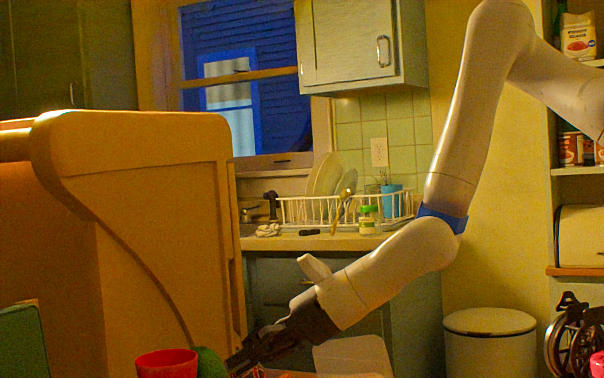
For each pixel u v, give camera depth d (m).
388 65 2.335
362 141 2.739
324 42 2.448
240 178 3.002
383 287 0.933
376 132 2.709
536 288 2.470
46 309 1.606
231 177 1.949
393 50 2.327
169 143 1.690
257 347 0.943
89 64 2.981
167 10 3.308
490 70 0.930
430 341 2.476
